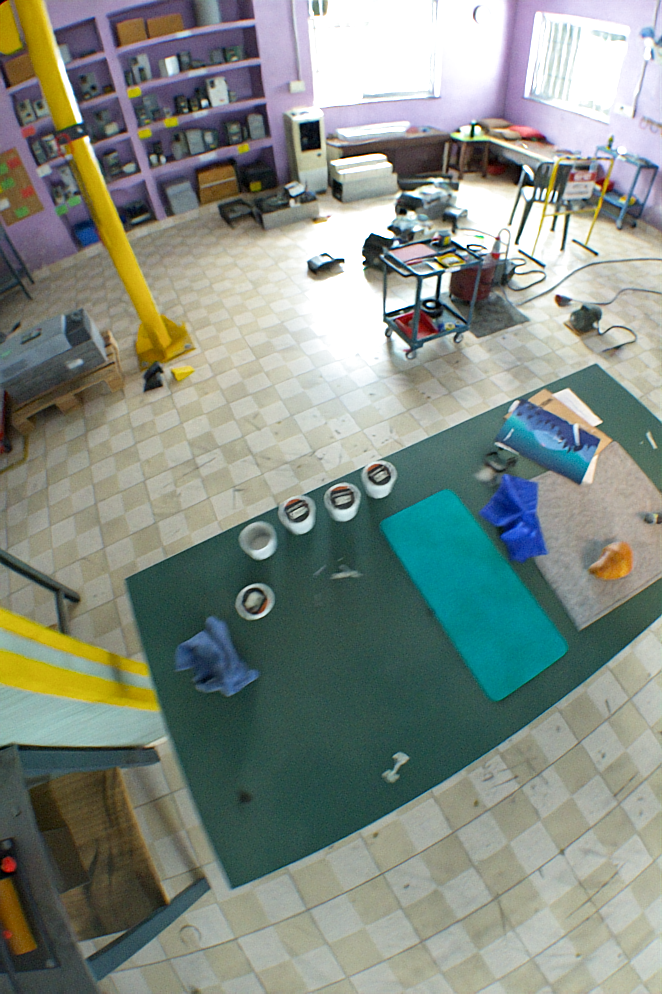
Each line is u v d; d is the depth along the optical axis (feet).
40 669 2.018
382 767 2.418
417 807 4.283
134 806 4.292
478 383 7.840
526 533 3.145
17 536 6.427
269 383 8.054
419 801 4.318
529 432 3.781
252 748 2.501
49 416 7.999
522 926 3.419
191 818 4.246
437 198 11.741
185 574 3.175
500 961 3.207
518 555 3.113
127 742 3.992
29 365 7.137
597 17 8.095
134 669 3.219
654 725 4.507
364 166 12.410
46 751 3.014
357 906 3.698
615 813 4.002
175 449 7.265
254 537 3.299
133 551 6.204
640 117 9.685
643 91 8.921
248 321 9.257
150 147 11.562
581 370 4.260
